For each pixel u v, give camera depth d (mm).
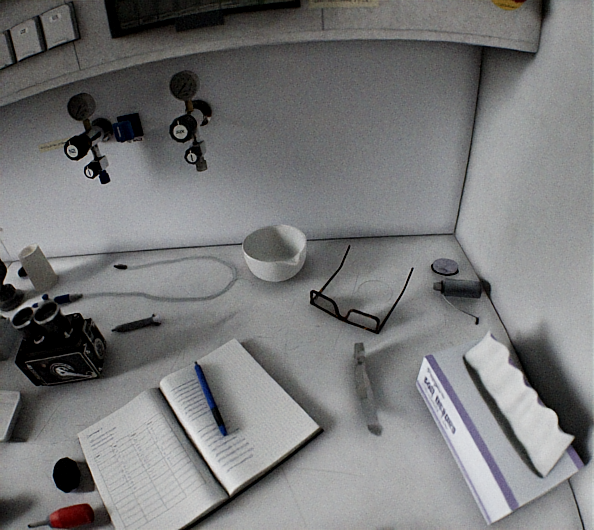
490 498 319
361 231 783
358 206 743
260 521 360
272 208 748
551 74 358
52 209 741
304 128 636
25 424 457
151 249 817
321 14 366
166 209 748
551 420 310
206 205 743
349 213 754
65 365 489
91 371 514
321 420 464
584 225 346
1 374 536
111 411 484
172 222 770
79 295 689
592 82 287
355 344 512
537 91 398
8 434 427
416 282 666
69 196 720
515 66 438
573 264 372
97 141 588
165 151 662
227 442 427
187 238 798
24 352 475
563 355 391
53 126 612
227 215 759
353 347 559
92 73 402
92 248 816
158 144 652
